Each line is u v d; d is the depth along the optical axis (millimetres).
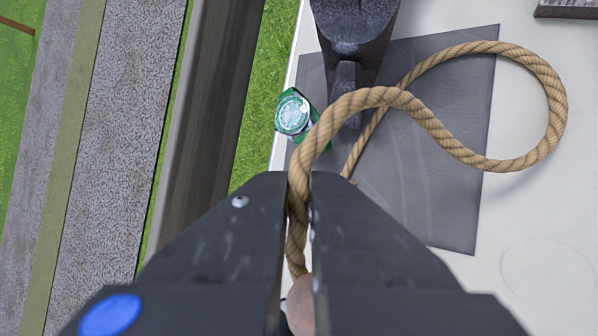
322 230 76
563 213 200
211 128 367
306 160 107
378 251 68
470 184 231
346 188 102
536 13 216
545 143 193
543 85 213
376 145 278
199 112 345
